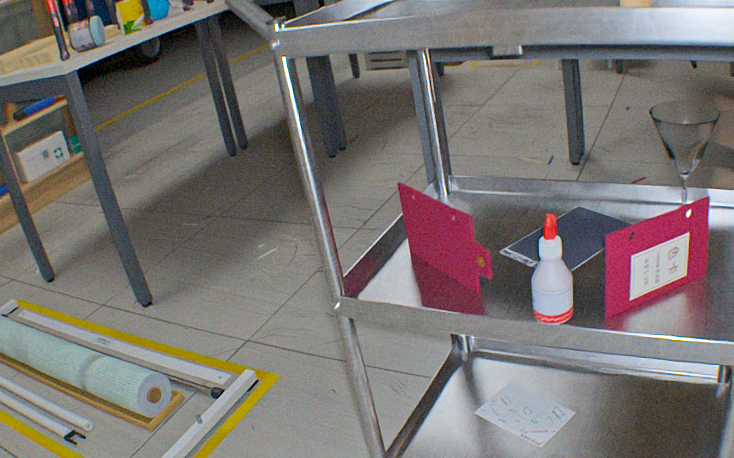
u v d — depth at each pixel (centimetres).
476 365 121.4
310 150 74.8
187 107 409.5
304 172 75.6
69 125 315.0
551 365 117.0
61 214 275.2
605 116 263.0
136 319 181.8
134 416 141.1
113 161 333.2
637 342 65.3
